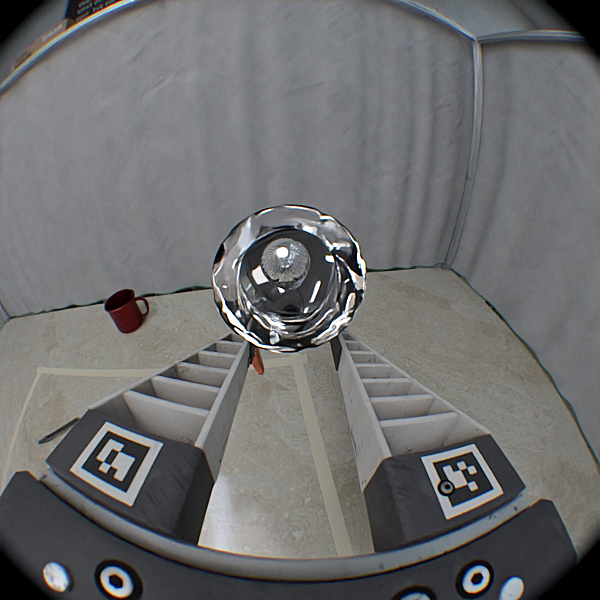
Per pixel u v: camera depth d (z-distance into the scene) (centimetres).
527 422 25.1
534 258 36.4
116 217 44.8
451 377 37.5
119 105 28.3
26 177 27.2
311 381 39.4
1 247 32.7
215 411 5.5
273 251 7.6
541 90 15.0
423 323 50.0
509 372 35.5
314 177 50.2
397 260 68.6
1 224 28.9
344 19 24.1
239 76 31.9
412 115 41.4
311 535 18.8
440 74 33.0
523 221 38.0
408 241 64.0
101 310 54.1
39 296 48.0
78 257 47.3
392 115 41.3
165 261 54.7
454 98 36.8
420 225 61.1
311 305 8.9
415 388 7.2
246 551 16.5
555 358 30.1
